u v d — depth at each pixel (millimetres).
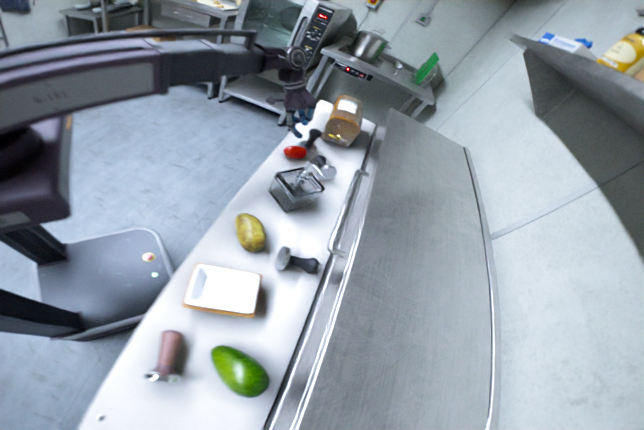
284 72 585
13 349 705
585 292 398
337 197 725
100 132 1524
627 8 430
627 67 305
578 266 440
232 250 521
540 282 511
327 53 1567
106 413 269
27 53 203
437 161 861
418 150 854
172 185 1514
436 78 2046
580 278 423
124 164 1463
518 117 873
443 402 362
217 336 411
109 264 910
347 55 1636
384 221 573
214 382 363
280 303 491
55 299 745
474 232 689
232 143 1920
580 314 383
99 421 257
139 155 1545
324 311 451
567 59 375
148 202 1387
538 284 513
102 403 276
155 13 1976
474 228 701
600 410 243
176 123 1836
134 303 868
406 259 529
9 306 391
